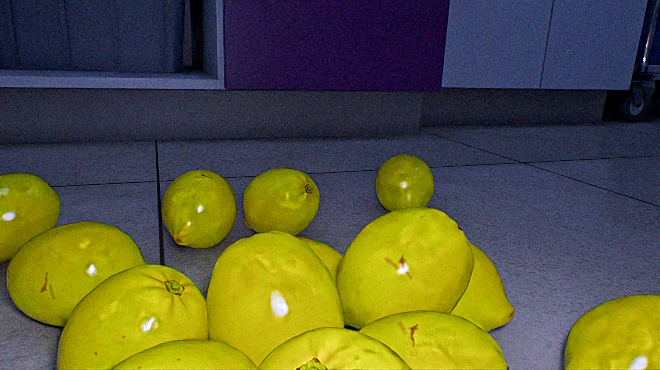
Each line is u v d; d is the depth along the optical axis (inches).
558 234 19.62
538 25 46.44
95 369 7.64
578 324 9.54
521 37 46.15
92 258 10.91
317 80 35.55
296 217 16.46
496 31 45.03
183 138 36.03
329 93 38.98
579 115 54.88
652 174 30.94
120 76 32.90
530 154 35.82
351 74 36.32
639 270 16.52
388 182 20.16
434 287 9.14
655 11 52.70
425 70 38.36
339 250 17.17
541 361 11.32
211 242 16.20
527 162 33.01
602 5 48.40
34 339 11.38
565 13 47.13
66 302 10.72
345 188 24.97
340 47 35.46
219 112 36.41
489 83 46.34
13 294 10.99
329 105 39.26
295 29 33.98
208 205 15.62
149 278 8.35
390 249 9.30
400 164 20.34
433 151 35.48
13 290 10.96
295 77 34.92
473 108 49.71
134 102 34.20
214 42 34.38
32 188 14.82
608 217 22.02
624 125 54.57
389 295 9.11
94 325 7.79
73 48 36.62
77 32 36.34
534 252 17.69
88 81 31.11
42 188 15.08
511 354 11.54
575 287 15.09
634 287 15.25
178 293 8.37
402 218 9.79
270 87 34.50
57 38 36.02
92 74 33.76
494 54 45.64
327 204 22.25
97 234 11.34
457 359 7.46
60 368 8.01
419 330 7.84
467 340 7.77
